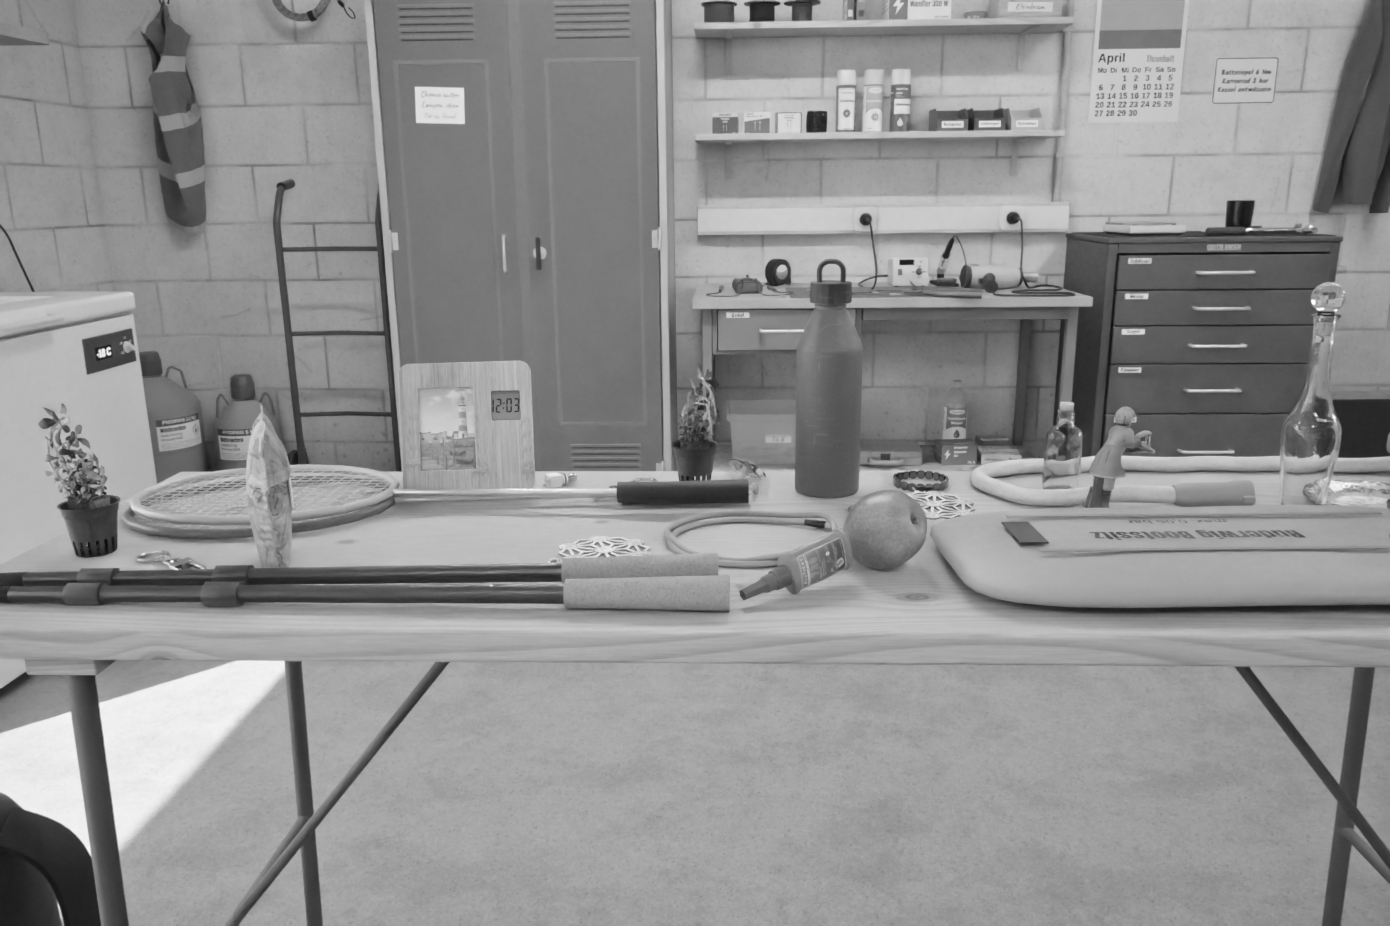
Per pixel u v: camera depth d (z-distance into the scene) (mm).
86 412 2712
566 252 3374
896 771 2086
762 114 3557
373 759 2150
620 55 3223
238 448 3777
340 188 3790
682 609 875
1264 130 3635
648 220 3341
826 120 3535
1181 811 1942
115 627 860
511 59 3233
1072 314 3249
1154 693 2397
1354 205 3685
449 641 847
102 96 3741
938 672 2512
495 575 929
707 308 3254
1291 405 3388
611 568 922
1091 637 828
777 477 1286
